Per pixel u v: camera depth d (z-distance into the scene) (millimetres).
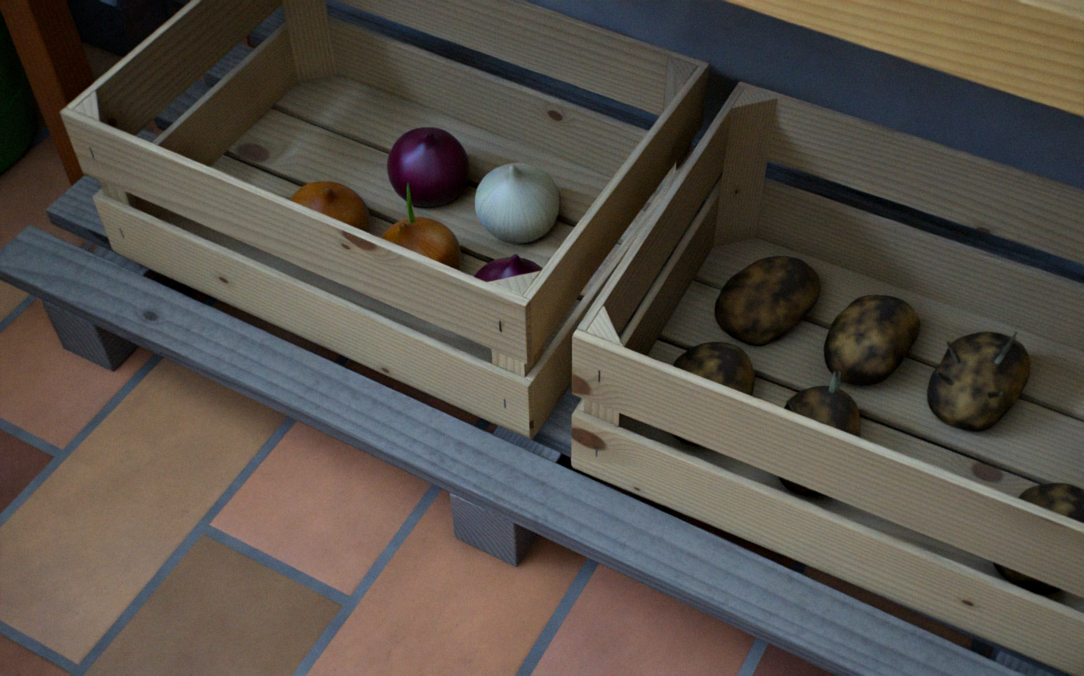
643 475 1007
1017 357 1054
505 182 1153
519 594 1085
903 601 969
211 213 1055
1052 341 1126
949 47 605
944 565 915
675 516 1132
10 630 1065
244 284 1111
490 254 1186
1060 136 1107
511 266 1084
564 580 1093
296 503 1138
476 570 1099
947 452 1055
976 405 1037
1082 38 569
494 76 1234
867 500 901
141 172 1064
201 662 1047
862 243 1145
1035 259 1194
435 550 1110
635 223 1210
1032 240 1059
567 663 1048
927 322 1139
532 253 1187
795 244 1183
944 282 1134
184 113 1199
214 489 1147
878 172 1080
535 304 952
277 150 1269
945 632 1065
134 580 1092
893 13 606
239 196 1017
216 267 1114
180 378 1222
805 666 1047
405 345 1053
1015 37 585
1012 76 599
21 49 1178
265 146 1272
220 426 1189
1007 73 599
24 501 1141
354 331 1077
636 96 1156
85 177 1255
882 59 1139
